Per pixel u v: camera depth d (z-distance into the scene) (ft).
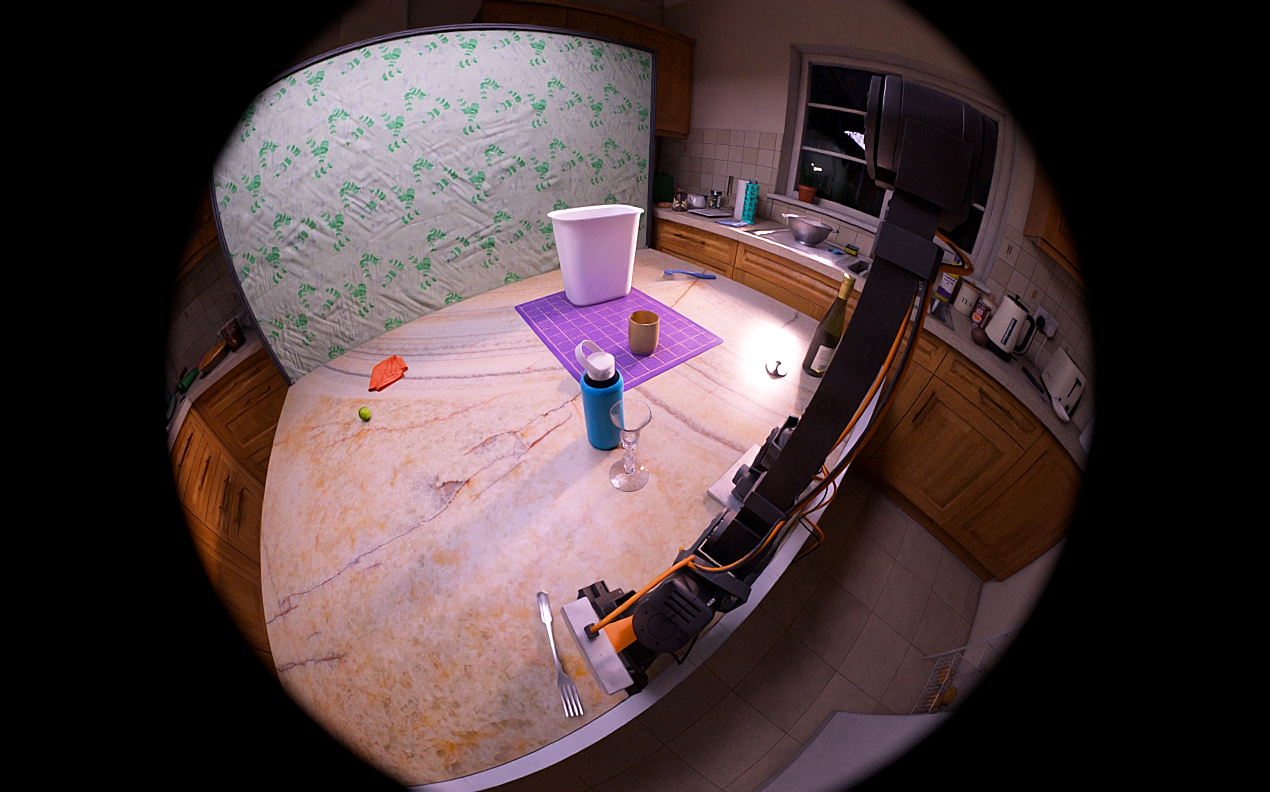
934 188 0.282
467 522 1.441
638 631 0.684
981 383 1.915
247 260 1.255
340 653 0.638
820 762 0.764
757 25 2.774
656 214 5.028
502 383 2.347
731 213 5.232
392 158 2.007
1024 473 1.403
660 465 1.804
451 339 2.856
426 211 2.627
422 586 1.106
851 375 0.527
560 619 1.099
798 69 3.154
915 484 2.982
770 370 2.500
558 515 1.531
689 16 3.441
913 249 0.366
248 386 1.921
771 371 2.491
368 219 2.197
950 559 2.501
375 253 2.454
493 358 2.603
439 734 0.510
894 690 1.357
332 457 1.612
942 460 2.543
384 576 1.087
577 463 1.802
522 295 3.617
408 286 2.944
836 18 1.715
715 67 4.016
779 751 1.239
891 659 1.735
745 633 2.513
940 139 0.218
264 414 2.235
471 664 0.854
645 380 2.394
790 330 3.096
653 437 1.971
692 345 2.782
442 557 1.257
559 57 2.325
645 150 3.971
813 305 3.598
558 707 0.759
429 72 1.628
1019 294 1.791
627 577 1.281
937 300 2.852
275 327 1.839
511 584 1.208
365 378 2.350
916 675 1.370
